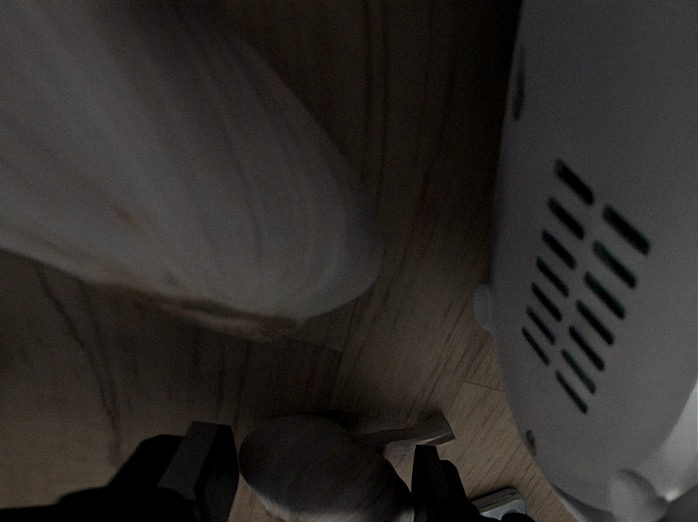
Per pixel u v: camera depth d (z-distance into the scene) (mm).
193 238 78
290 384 152
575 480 99
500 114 123
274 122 78
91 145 73
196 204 75
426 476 149
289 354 144
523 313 102
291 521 147
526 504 273
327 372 154
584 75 74
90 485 159
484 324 116
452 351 167
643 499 80
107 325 129
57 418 143
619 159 70
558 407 98
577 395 95
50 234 81
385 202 125
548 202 86
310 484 137
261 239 78
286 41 108
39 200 76
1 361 132
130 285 85
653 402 74
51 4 70
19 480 154
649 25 64
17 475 153
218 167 73
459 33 114
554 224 86
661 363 70
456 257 142
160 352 135
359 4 108
